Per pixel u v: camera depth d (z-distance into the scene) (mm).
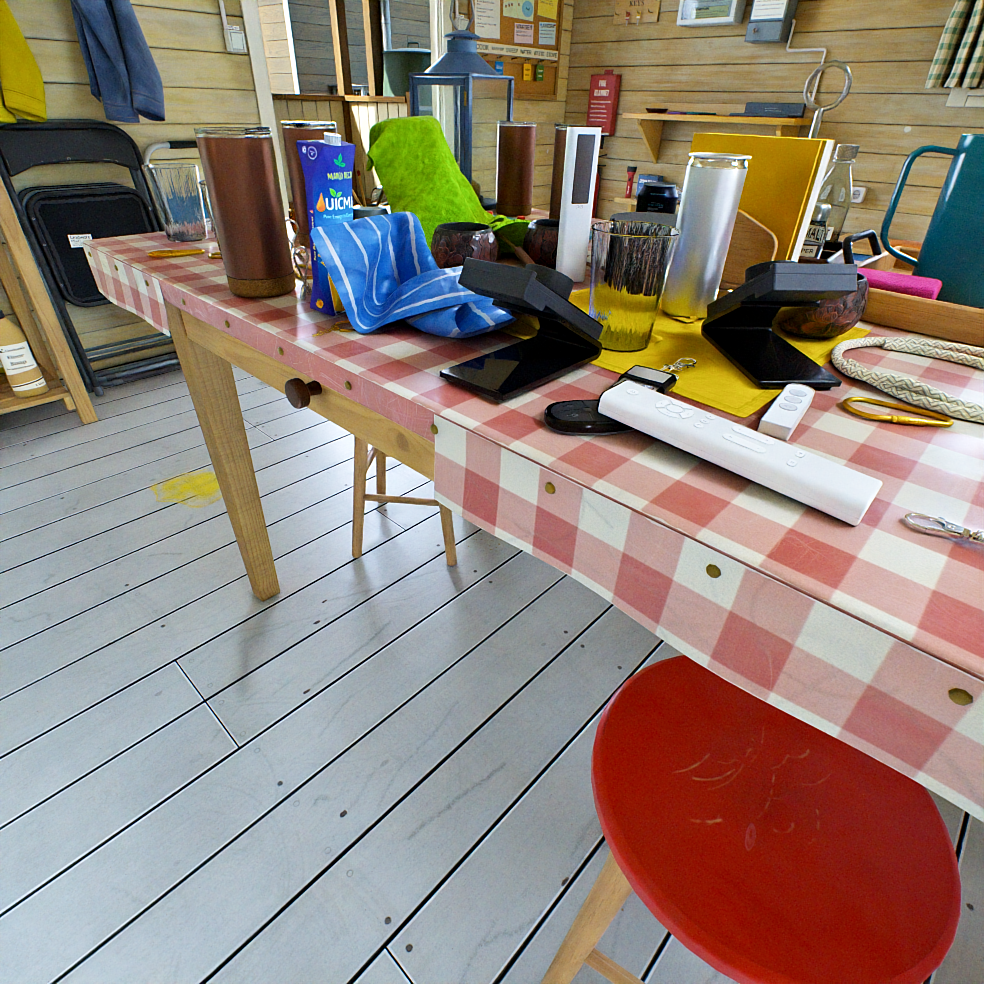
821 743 542
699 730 550
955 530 317
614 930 792
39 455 1788
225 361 997
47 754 983
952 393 486
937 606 275
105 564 1386
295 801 927
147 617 1246
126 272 810
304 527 1520
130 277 806
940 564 301
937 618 268
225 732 1025
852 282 457
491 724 1051
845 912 428
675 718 561
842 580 289
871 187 2749
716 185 555
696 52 3029
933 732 266
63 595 1294
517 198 1171
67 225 1971
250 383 2273
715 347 553
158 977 738
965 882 853
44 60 1873
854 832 476
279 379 727
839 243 899
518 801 936
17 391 1829
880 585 286
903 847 467
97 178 2093
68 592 1302
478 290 454
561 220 718
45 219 1926
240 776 959
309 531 1506
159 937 773
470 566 1407
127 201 2076
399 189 875
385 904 812
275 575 1283
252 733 1025
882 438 416
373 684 1117
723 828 476
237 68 2271
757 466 347
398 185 875
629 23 3183
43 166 1974
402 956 763
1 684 1097
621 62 3306
